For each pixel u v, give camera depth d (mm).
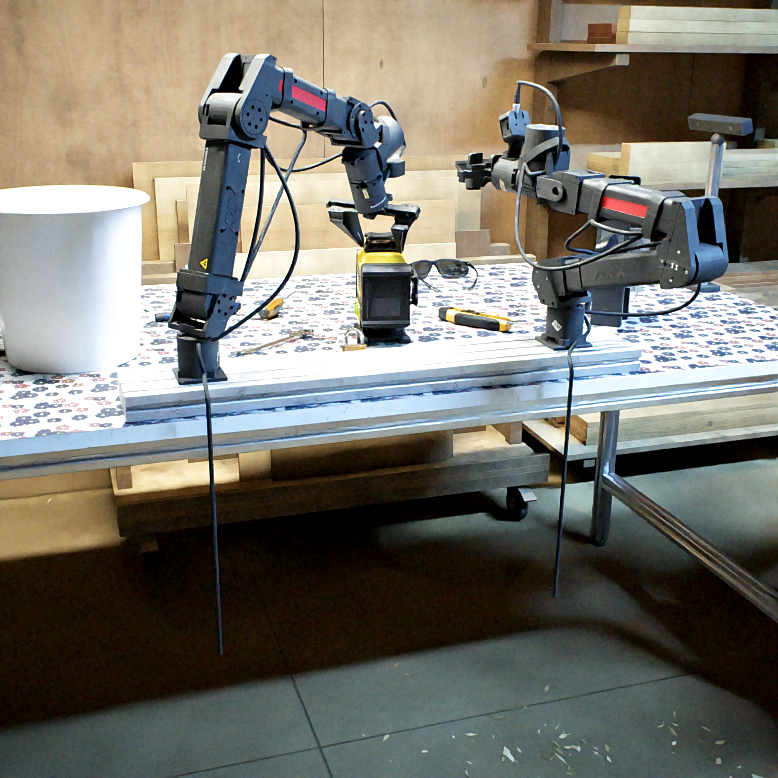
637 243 1892
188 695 2134
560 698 2141
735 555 2751
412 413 1555
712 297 2169
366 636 2354
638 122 3262
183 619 2413
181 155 2854
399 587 2567
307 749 1977
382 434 1550
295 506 2659
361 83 2947
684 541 2394
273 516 2649
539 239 3185
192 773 1908
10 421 1418
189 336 1456
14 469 1384
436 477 2765
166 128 2819
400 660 2265
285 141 2932
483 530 2873
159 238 2809
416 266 2287
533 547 2780
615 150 3268
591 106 3194
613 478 2705
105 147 2785
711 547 2324
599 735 2028
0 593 2514
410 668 2236
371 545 2778
